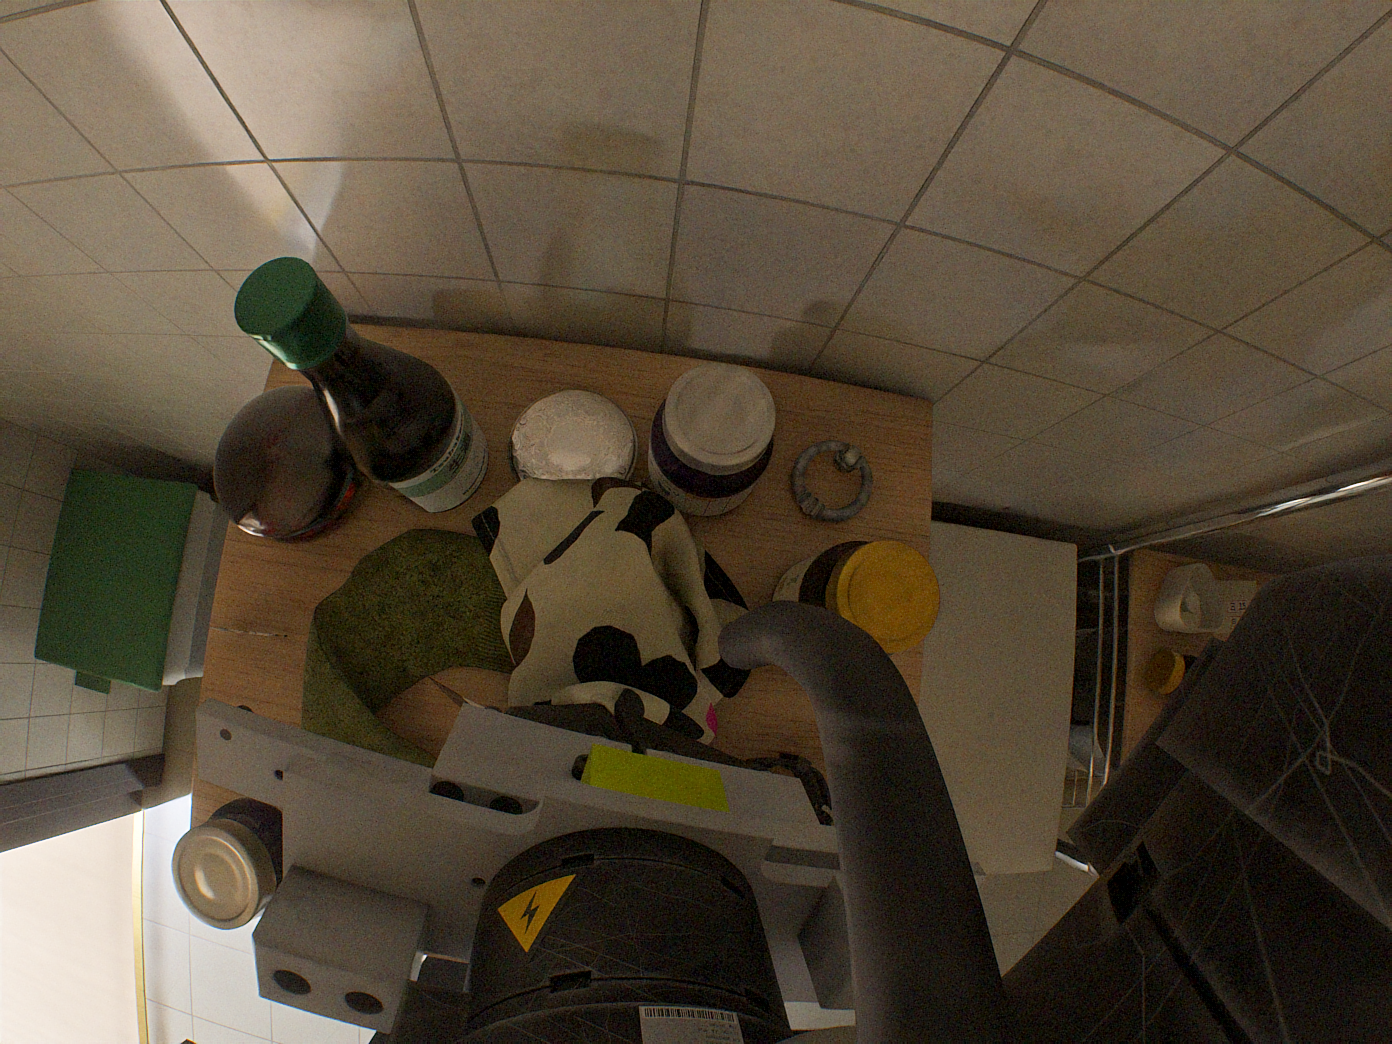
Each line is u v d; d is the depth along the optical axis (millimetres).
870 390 400
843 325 345
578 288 336
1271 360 277
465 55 178
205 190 241
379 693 330
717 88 191
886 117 193
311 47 168
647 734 176
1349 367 257
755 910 106
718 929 89
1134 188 195
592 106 203
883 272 289
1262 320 247
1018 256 255
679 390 292
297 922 90
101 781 921
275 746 116
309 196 254
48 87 158
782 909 117
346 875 104
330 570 345
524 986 75
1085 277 257
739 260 296
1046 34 143
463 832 103
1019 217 230
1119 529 666
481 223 280
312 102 195
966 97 176
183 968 1046
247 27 154
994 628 646
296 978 90
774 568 374
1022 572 661
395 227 282
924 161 211
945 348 351
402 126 212
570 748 138
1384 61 104
